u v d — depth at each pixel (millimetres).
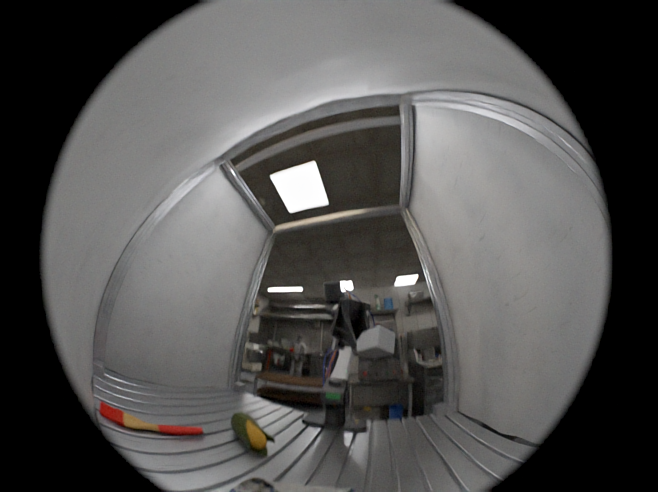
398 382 1057
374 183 1475
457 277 343
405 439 145
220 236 555
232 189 628
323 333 4870
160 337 236
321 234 2252
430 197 447
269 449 122
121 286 148
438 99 156
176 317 314
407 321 1969
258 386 2130
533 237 81
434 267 481
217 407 221
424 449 86
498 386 91
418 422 206
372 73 85
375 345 210
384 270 3099
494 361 137
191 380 274
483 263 222
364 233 2174
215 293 499
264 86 63
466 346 257
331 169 1380
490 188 162
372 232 2142
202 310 422
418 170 477
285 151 1217
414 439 134
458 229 313
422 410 790
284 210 1878
